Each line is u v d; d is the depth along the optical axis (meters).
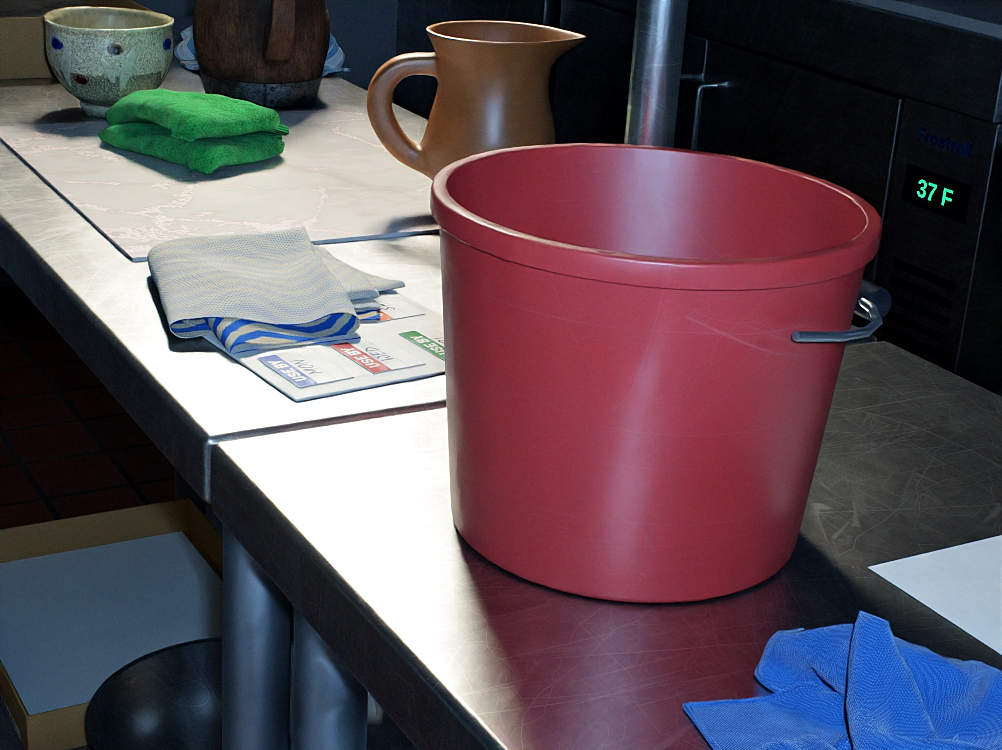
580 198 0.821
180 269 1.035
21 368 3.327
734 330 0.661
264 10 1.536
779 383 0.684
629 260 0.642
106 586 2.001
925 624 0.715
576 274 0.650
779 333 0.670
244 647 0.951
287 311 0.998
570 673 0.659
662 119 0.853
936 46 2.502
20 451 2.959
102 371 1.003
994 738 0.626
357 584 0.716
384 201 1.283
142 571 2.042
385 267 1.137
